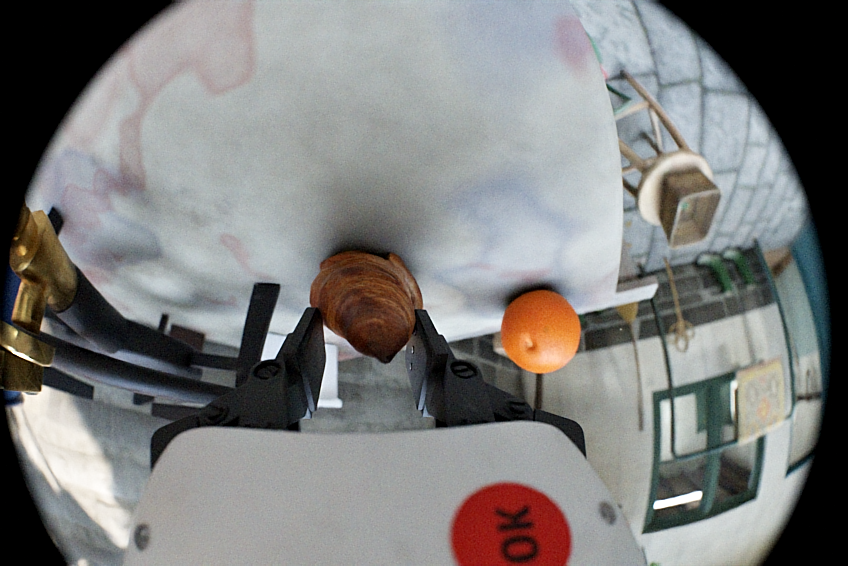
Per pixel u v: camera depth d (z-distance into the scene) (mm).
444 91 53
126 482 146
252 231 118
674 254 1020
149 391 66
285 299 214
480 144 75
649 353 1250
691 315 1013
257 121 54
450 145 77
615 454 1254
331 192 100
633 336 1283
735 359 651
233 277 165
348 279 89
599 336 1560
